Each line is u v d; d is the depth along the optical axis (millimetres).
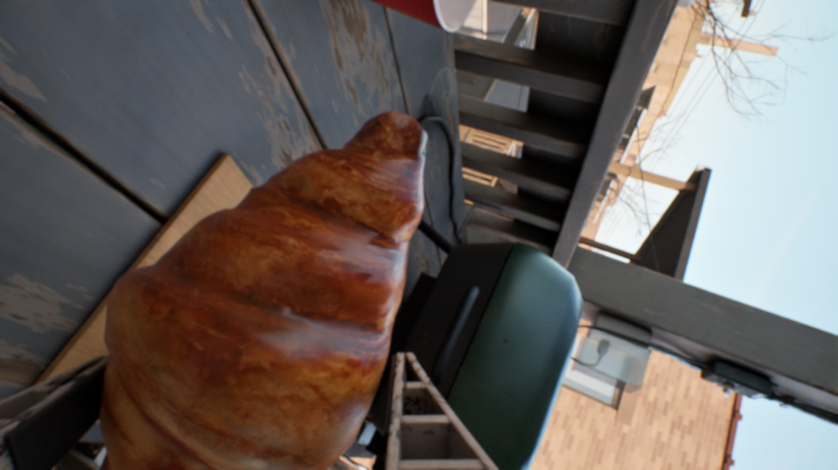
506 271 546
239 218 94
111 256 238
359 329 93
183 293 86
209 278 89
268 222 92
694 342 1012
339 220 93
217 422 82
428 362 521
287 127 331
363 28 375
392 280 96
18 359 213
